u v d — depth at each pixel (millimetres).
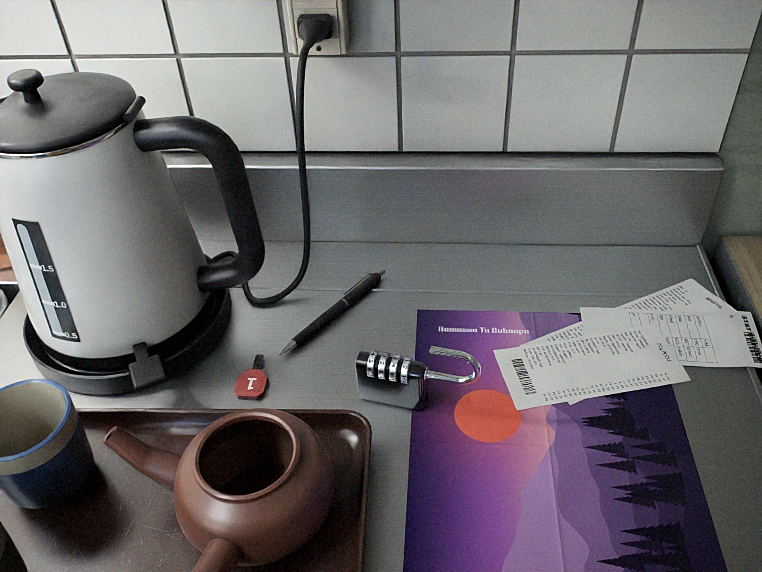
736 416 551
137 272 551
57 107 503
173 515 503
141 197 533
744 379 579
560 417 557
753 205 708
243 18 615
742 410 555
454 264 704
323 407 575
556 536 482
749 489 503
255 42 628
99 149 495
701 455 526
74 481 499
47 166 484
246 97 664
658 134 657
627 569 463
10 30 638
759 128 653
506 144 680
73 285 538
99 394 593
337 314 650
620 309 644
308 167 684
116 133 503
